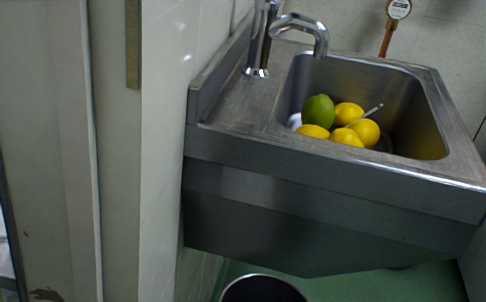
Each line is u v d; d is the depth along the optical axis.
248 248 0.644
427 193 0.493
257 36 0.631
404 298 1.479
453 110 0.649
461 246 0.521
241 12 0.717
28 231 0.471
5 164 0.428
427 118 0.656
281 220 0.567
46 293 0.520
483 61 1.432
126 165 0.397
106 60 0.347
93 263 0.457
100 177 0.411
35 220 0.460
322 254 0.604
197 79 0.508
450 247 0.525
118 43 0.337
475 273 1.484
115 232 0.444
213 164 0.538
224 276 1.445
